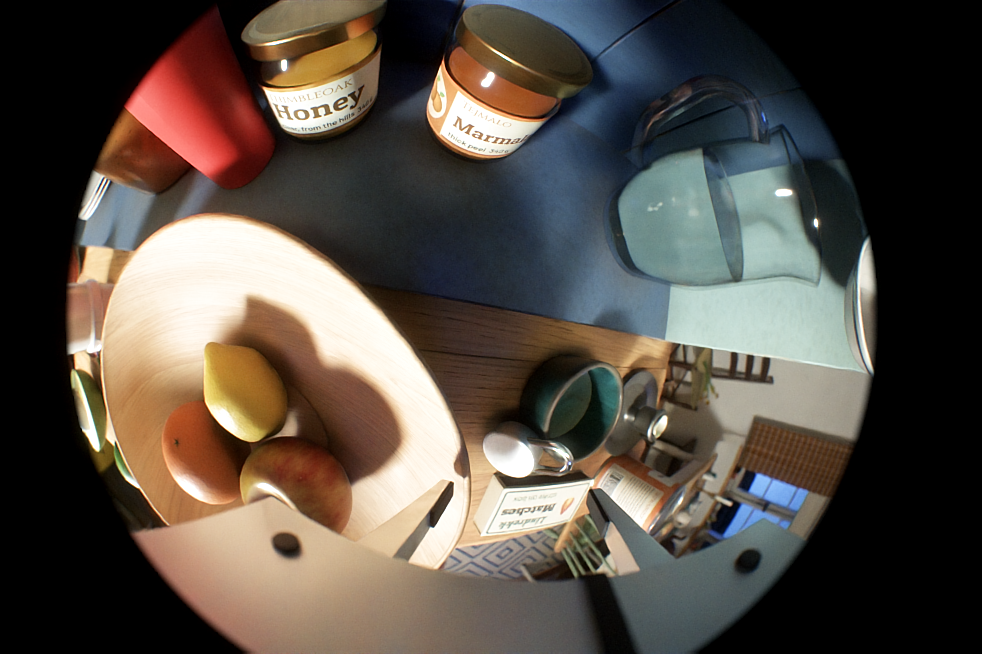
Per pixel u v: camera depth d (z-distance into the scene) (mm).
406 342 101
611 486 227
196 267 80
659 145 175
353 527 138
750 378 996
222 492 74
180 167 72
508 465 178
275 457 95
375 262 145
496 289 172
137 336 59
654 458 1690
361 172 137
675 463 1265
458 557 1194
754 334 139
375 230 144
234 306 107
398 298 173
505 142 129
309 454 110
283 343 127
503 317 200
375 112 134
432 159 151
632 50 83
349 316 104
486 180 164
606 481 237
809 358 71
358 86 89
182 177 82
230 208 107
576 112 176
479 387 197
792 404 619
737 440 1002
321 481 101
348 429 146
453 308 186
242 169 93
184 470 57
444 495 95
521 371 208
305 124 96
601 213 202
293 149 118
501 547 1299
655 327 240
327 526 89
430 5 78
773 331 117
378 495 144
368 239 143
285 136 114
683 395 1618
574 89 80
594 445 191
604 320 208
